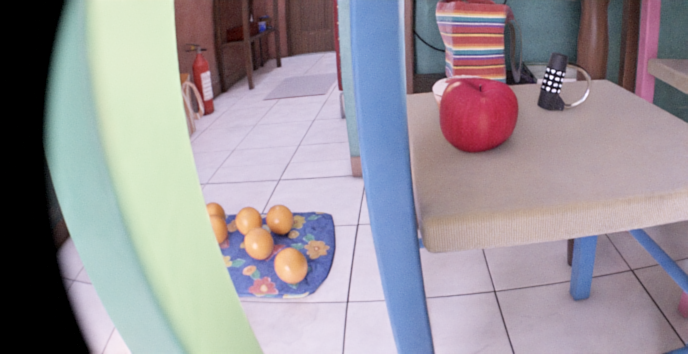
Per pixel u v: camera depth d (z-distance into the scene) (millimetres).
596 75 823
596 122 535
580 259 841
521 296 895
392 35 265
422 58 1310
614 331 795
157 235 64
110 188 52
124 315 62
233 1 2527
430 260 1000
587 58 813
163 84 69
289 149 1576
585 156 438
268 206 1167
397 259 322
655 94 1542
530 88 674
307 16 3404
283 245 970
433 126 508
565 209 349
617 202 360
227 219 1060
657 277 952
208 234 87
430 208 337
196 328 73
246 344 96
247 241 863
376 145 287
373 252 1012
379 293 875
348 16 1207
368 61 266
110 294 59
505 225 339
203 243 84
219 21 2243
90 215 52
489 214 336
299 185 1306
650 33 948
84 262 56
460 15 995
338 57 1779
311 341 714
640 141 480
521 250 1053
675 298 880
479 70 1038
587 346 760
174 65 73
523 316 838
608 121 540
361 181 1358
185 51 1863
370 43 262
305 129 1788
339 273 923
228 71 2529
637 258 1023
